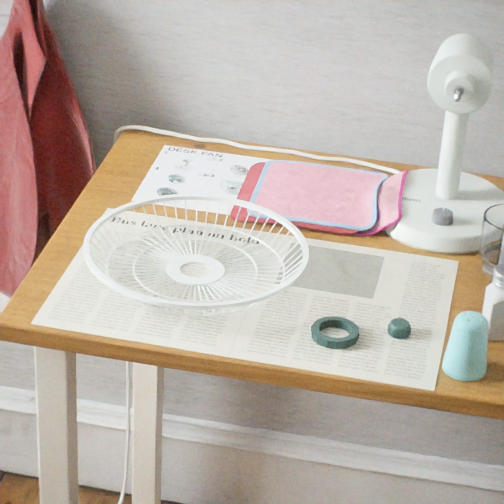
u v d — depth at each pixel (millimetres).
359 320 1870
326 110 2306
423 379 1758
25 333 1819
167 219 2055
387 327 1858
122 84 2357
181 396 2647
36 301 1872
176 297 1897
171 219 2084
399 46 2227
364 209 2112
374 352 1805
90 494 2762
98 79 2362
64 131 2349
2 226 2431
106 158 2250
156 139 2319
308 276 1962
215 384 2618
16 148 2334
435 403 1744
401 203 2110
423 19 2197
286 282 1867
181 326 1836
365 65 2254
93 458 2736
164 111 2366
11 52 2272
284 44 2265
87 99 2384
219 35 2280
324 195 2152
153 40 2307
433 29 2202
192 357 1784
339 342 1803
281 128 2338
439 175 2121
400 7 2195
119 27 2308
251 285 1926
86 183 2396
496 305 1814
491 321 1827
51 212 2388
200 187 2177
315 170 2224
